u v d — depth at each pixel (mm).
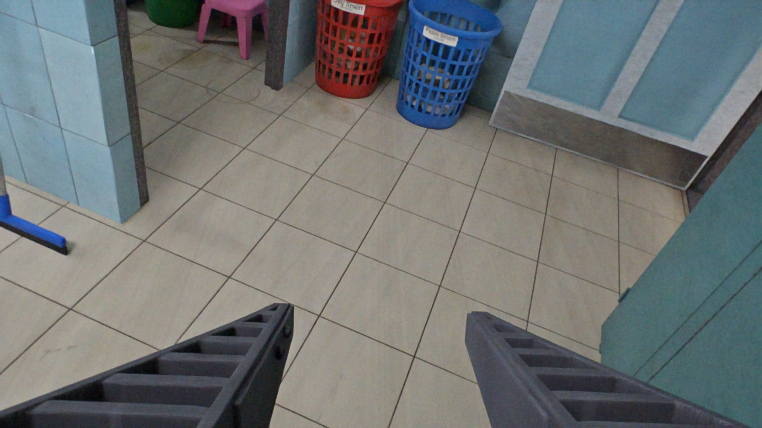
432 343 1580
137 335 1416
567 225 2140
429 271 1800
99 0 1268
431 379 1487
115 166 1557
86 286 1499
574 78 2357
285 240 1780
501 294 1783
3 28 1368
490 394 103
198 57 2586
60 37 1318
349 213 1943
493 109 2720
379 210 1988
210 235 1733
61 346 1353
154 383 77
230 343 98
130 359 1362
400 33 2656
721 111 2245
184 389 78
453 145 2428
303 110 2408
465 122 2608
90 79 1367
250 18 2577
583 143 2518
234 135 2166
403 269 1784
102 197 1646
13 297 1430
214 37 2774
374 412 1381
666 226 2268
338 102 2520
